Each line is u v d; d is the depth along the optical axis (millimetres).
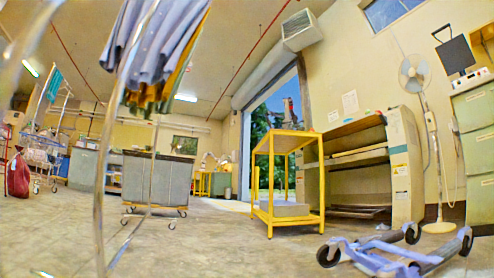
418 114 1209
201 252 899
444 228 632
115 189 2875
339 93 2237
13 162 742
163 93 676
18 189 738
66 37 2481
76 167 2584
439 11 791
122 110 6351
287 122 1709
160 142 6757
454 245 293
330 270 634
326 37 2496
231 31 3182
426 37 1026
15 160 771
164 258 737
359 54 1908
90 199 1901
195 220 1812
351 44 2025
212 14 2753
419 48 1131
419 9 1010
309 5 2434
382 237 671
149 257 709
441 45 730
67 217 894
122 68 383
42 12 68
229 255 888
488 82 336
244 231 1468
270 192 1302
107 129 344
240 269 711
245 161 5245
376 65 1676
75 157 2611
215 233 1351
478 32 407
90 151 2797
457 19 627
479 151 417
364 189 1650
